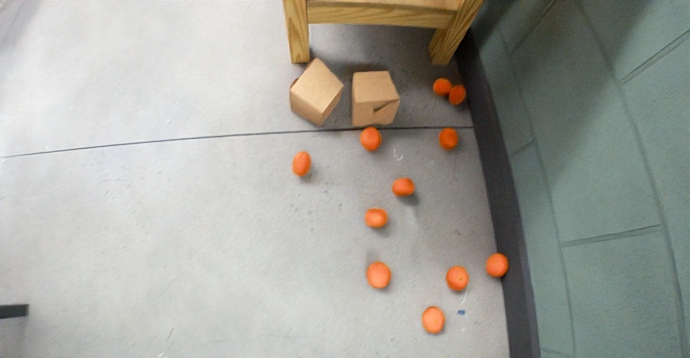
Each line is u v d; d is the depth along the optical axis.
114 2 0.761
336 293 0.575
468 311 0.586
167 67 0.698
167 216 0.583
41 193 0.554
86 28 0.720
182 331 0.515
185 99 0.673
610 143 0.336
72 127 0.617
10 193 0.539
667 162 0.249
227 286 0.555
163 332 0.509
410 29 0.813
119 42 0.712
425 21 0.638
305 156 0.608
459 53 0.770
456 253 0.624
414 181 0.666
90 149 0.606
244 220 0.600
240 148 0.649
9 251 0.496
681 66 0.219
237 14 0.773
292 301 0.561
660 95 0.251
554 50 0.431
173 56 0.710
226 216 0.599
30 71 0.655
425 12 0.610
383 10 0.601
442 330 0.569
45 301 0.481
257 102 0.689
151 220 0.576
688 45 0.207
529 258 0.530
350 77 0.736
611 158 0.335
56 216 0.544
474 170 0.691
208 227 0.587
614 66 0.315
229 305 0.544
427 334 0.564
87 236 0.543
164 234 0.570
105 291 0.514
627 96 0.300
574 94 0.398
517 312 0.545
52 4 0.746
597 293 0.355
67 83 0.655
